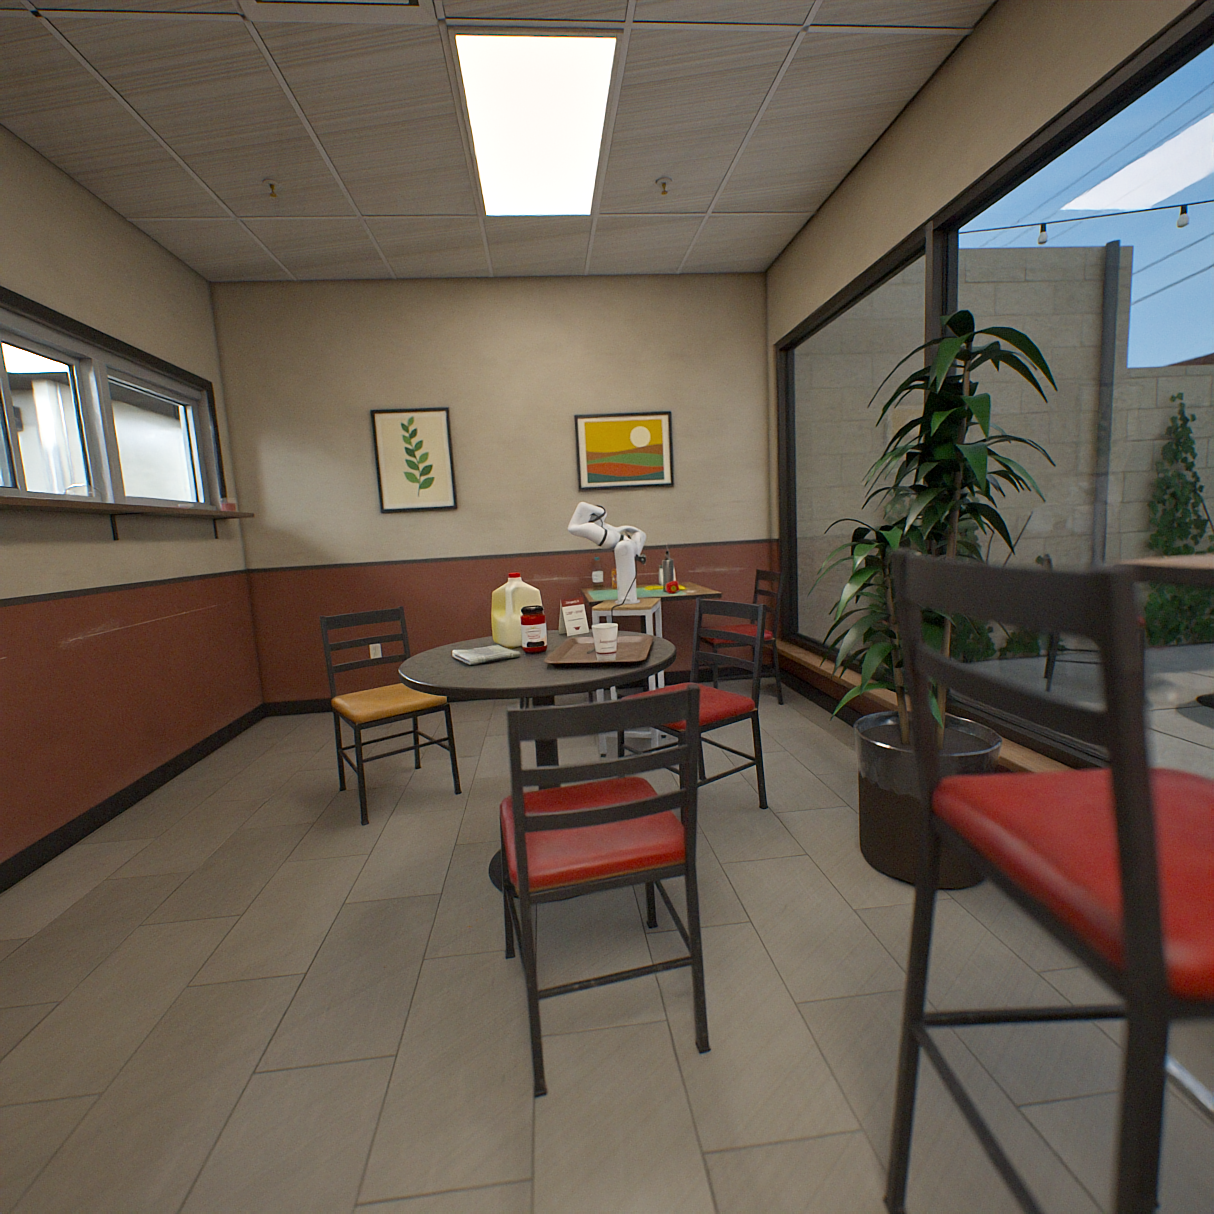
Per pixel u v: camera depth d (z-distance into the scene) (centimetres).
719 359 411.8
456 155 265.3
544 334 398.9
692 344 408.8
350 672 413.0
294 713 412.3
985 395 160.1
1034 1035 131.3
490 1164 110.6
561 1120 118.1
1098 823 70.6
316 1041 140.2
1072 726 54.3
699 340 409.0
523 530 412.8
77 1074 134.9
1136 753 49.0
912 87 238.5
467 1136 116.0
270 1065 134.4
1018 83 194.3
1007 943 159.4
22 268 236.6
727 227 343.5
